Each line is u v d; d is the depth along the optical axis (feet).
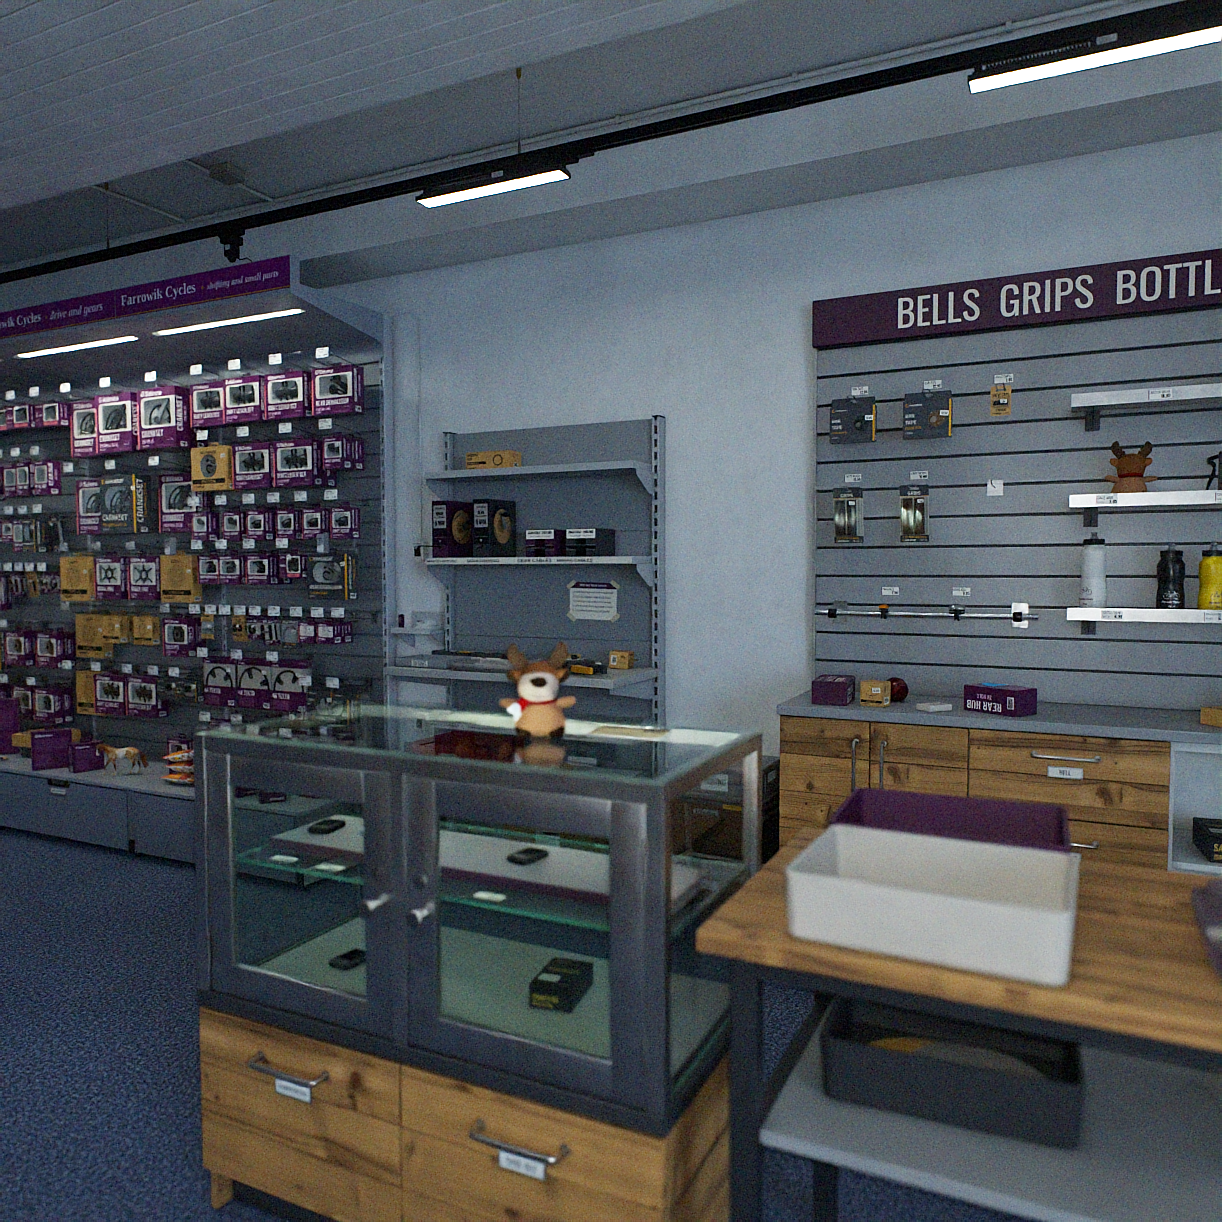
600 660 12.452
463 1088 5.264
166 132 9.514
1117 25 7.328
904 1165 4.194
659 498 11.880
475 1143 5.243
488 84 10.081
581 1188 4.949
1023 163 10.011
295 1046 5.821
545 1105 5.052
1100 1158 4.239
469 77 8.476
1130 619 9.203
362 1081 5.590
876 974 4.057
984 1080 4.403
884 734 9.520
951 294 10.254
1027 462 10.069
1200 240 9.389
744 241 11.457
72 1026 8.821
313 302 12.413
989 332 10.220
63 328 14.059
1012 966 3.871
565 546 12.313
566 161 9.519
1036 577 10.116
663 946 4.686
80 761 14.838
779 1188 6.496
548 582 12.754
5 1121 7.313
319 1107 5.754
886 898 4.095
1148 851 8.524
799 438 11.260
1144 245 9.603
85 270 15.115
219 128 9.431
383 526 13.812
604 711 12.458
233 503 15.142
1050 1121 4.303
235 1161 6.102
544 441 12.689
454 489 13.372
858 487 10.543
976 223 10.295
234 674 14.656
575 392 12.571
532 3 7.352
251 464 14.099
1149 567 9.607
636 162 10.808
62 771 14.935
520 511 12.903
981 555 10.311
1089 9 8.644
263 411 13.988
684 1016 5.768
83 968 10.094
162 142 9.738
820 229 11.046
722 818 11.899
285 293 12.108
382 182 12.422
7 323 14.646
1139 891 4.925
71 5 7.356
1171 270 9.340
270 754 5.820
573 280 12.513
